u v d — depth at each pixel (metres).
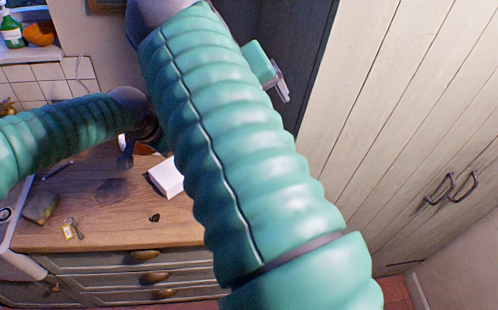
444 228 1.158
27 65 0.867
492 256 1.117
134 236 0.782
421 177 0.777
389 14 0.391
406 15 0.394
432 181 0.806
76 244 0.744
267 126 0.145
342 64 0.451
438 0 0.378
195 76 0.154
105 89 1.006
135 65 0.952
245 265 0.114
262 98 0.164
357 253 0.116
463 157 0.727
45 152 0.288
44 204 0.771
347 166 0.681
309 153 0.621
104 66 0.934
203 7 0.191
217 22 0.188
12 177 0.251
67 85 0.956
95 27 0.826
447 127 0.615
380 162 0.688
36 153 0.275
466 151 0.706
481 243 1.178
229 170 0.130
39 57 0.834
